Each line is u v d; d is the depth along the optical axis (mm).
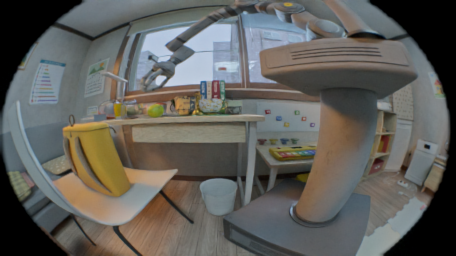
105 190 268
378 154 749
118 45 829
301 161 590
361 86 172
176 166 1114
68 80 737
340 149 247
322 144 300
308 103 981
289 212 384
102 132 267
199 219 627
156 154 1091
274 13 266
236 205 783
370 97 183
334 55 120
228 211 678
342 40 98
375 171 787
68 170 464
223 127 470
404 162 653
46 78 395
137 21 696
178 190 966
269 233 286
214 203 635
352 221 225
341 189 244
